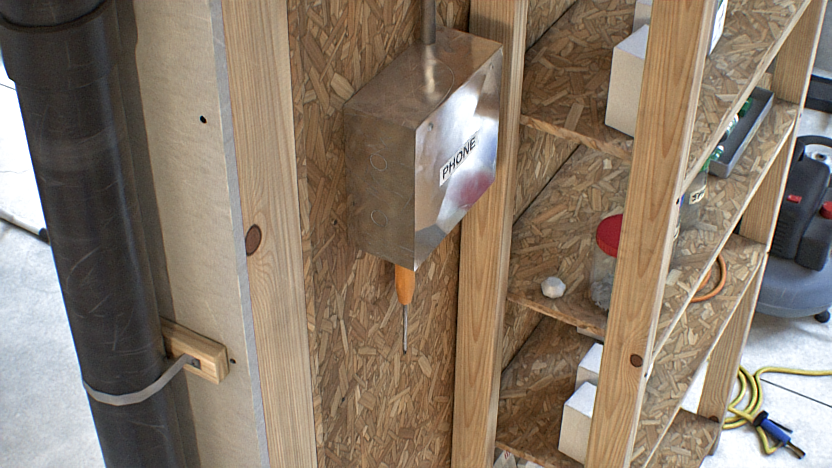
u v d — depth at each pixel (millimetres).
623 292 1710
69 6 957
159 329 1243
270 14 1086
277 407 1370
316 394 1449
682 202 1859
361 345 1643
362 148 1393
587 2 1898
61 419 2989
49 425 2974
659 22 1433
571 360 2251
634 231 1637
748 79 1750
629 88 1599
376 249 1479
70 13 961
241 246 1183
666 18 1425
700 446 2801
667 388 2202
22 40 964
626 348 1769
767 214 2453
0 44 991
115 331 1184
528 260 1937
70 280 1145
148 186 1187
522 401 2176
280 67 1133
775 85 2275
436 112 1366
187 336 1285
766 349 3200
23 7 950
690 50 1434
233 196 1139
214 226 1170
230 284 1211
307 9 1235
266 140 1156
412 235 1434
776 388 3097
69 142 1036
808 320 3281
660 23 1433
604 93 1713
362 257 1552
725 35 1837
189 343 1277
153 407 1272
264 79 1116
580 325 1847
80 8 965
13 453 2904
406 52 1450
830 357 3179
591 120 1665
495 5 1539
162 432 1303
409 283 1631
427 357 1875
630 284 1695
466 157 1486
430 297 1801
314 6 1244
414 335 1797
